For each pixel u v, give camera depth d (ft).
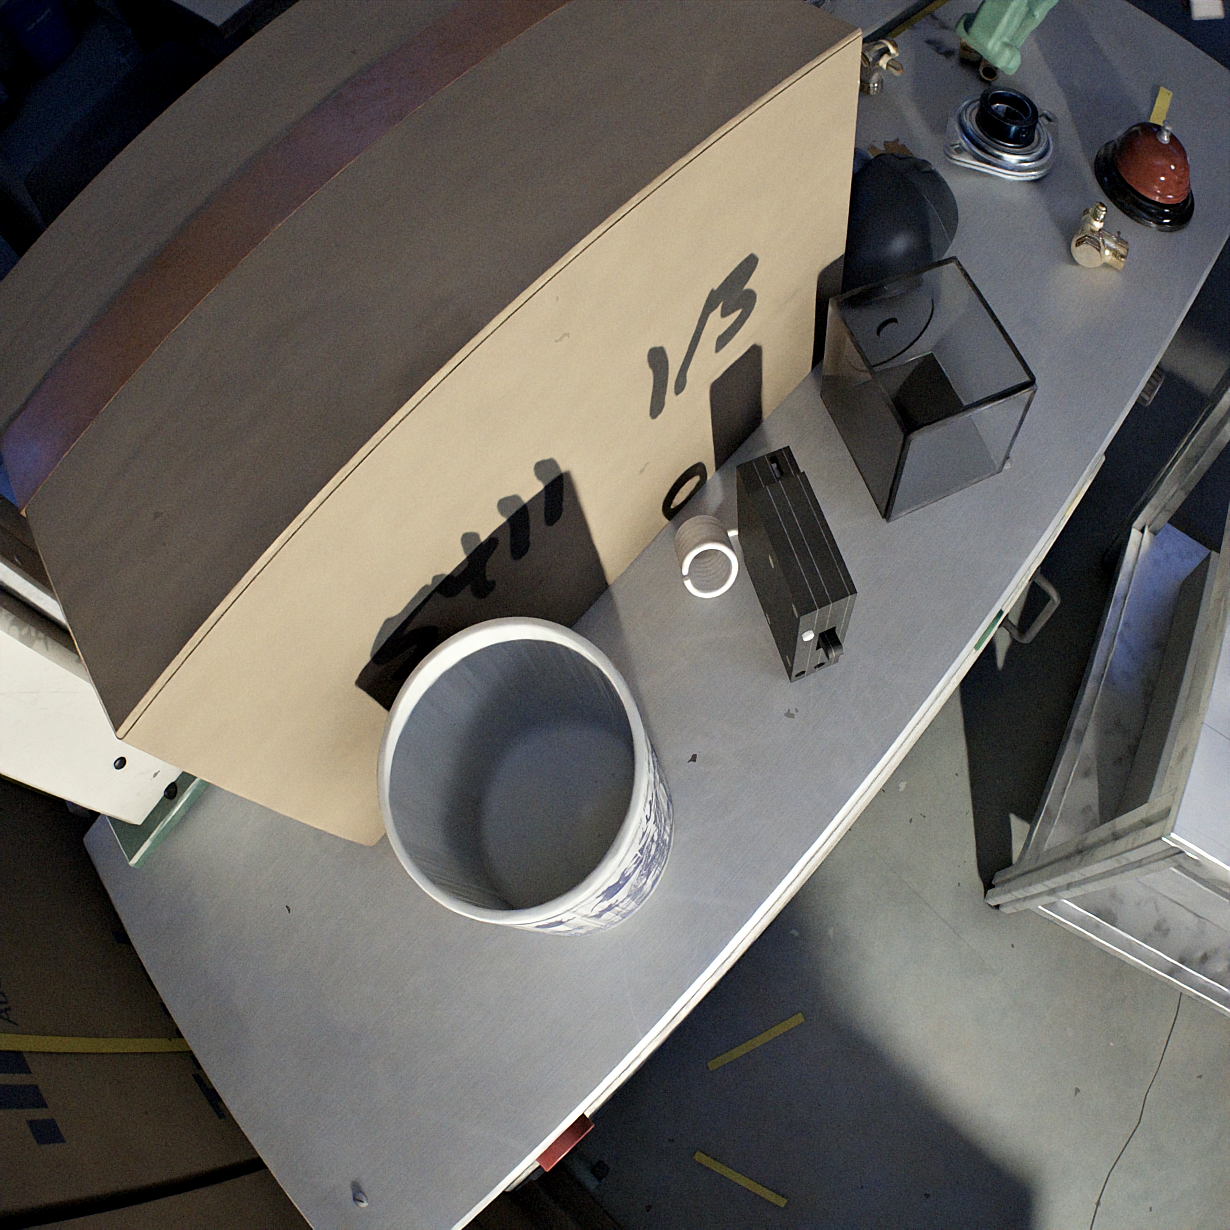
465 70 0.975
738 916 1.221
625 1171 3.235
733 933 1.213
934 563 1.371
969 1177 3.039
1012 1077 3.169
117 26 4.452
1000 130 1.589
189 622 0.738
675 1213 3.146
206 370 0.847
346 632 0.934
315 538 0.796
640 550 1.427
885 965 3.425
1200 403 4.154
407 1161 1.132
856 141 1.726
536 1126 1.140
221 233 0.929
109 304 0.924
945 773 3.675
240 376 0.835
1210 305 4.380
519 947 1.238
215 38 3.204
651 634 1.384
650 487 1.310
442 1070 1.181
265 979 1.251
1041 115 1.685
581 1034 1.184
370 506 0.837
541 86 0.941
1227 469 3.998
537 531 1.129
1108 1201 2.875
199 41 3.236
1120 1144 2.964
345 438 0.785
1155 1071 3.054
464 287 0.832
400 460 0.829
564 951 1.229
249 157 0.982
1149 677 3.204
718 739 1.315
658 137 0.881
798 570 1.111
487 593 1.128
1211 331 4.314
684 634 1.378
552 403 0.973
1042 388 1.462
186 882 1.321
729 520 1.437
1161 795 1.920
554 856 1.261
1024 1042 3.215
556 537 1.178
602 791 1.287
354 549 0.858
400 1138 1.146
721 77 0.912
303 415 0.802
